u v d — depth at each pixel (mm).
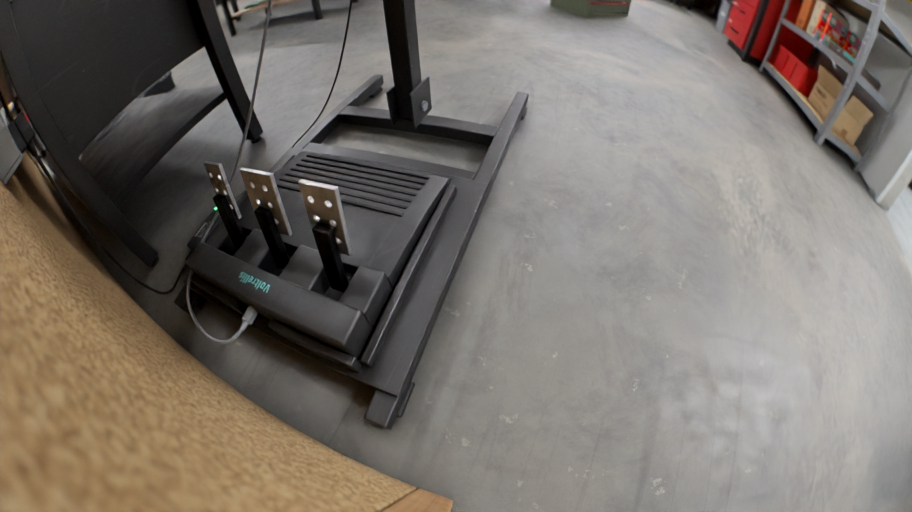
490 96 800
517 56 975
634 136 716
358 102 756
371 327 385
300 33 1314
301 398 386
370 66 945
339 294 408
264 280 366
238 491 93
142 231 564
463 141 662
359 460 345
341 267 371
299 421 368
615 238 535
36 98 131
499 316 457
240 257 398
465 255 516
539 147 673
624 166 646
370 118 683
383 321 383
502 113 750
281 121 773
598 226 549
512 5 1457
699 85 977
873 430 239
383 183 508
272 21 1655
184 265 485
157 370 178
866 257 508
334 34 1221
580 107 781
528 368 414
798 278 478
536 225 550
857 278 467
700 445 333
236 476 107
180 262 510
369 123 696
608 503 307
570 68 933
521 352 427
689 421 356
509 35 1114
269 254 410
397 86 592
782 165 716
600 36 1192
